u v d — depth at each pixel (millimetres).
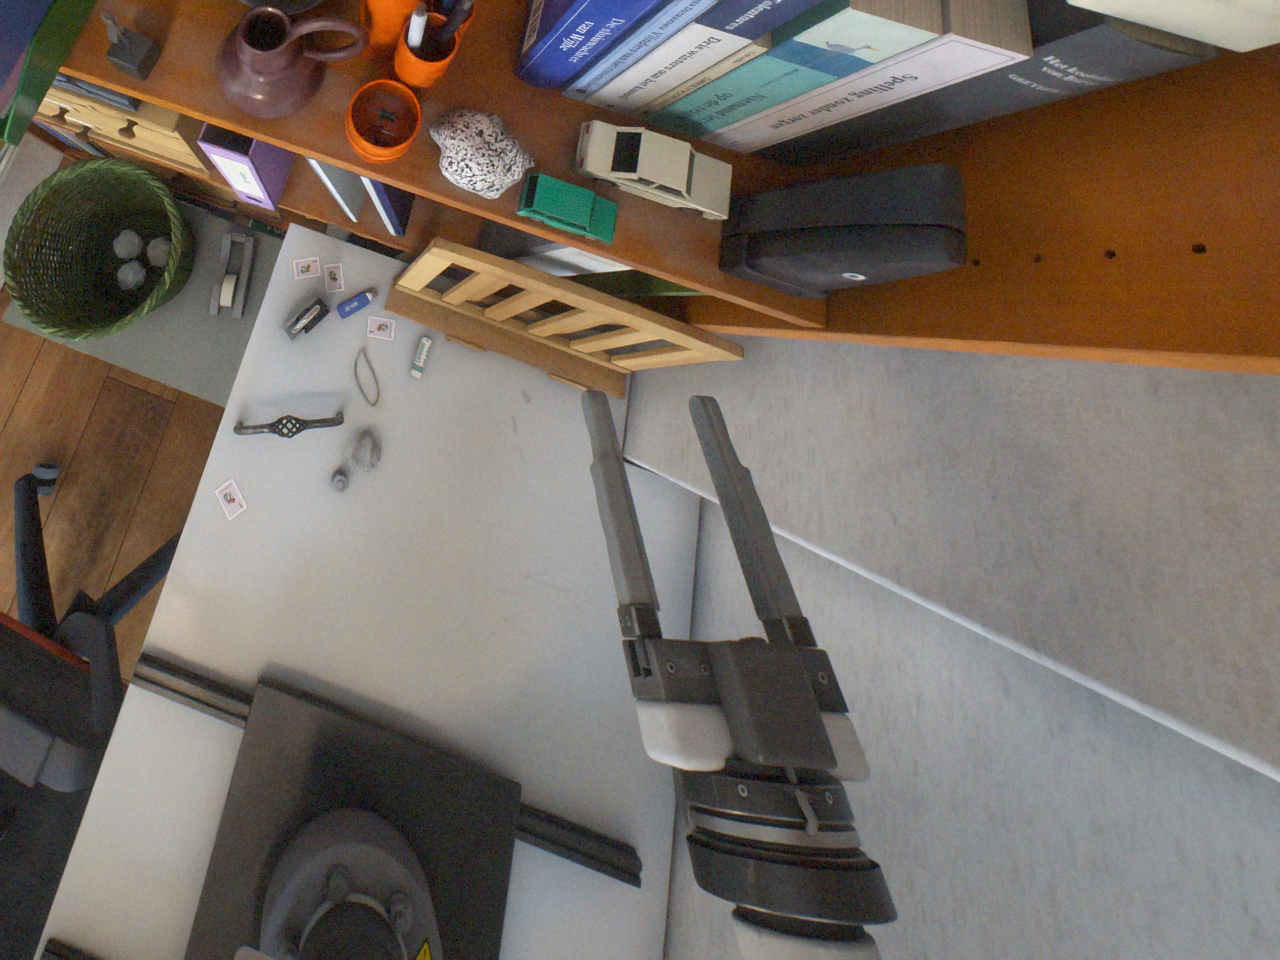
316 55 462
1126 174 299
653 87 440
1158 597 299
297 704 653
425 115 491
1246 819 317
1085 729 382
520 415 786
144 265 1090
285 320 819
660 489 760
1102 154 311
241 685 678
